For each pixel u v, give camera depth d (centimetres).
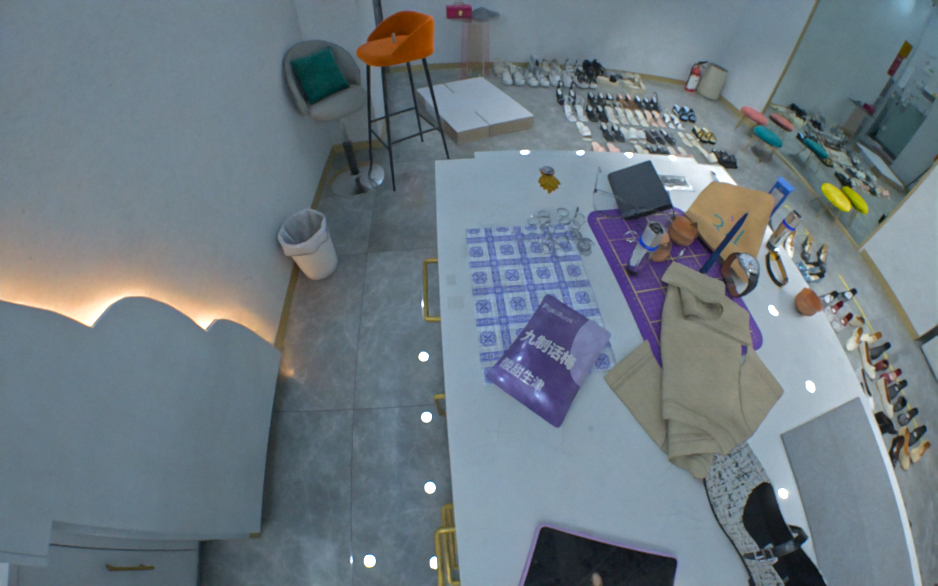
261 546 90.4
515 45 298.0
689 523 28.4
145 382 55.1
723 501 27.4
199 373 74.8
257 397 102.9
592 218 52.7
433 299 151.0
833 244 190.5
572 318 39.7
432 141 225.6
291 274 149.3
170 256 71.6
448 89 256.6
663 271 47.0
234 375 91.3
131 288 57.4
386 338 139.4
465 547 27.8
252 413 98.3
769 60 240.3
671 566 25.4
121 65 46.1
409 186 196.0
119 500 40.8
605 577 25.3
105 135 46.1
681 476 31.3
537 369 35.2
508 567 26.8
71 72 33.1
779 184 46.6
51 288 35.5
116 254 52.8
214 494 71.0
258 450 97.8
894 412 113.6
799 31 193.6
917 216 131.2
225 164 96.4
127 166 54.3
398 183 197.6
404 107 257.6
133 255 58.2
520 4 263.0
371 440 115.6
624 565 25.8
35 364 28.6
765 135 229.2
